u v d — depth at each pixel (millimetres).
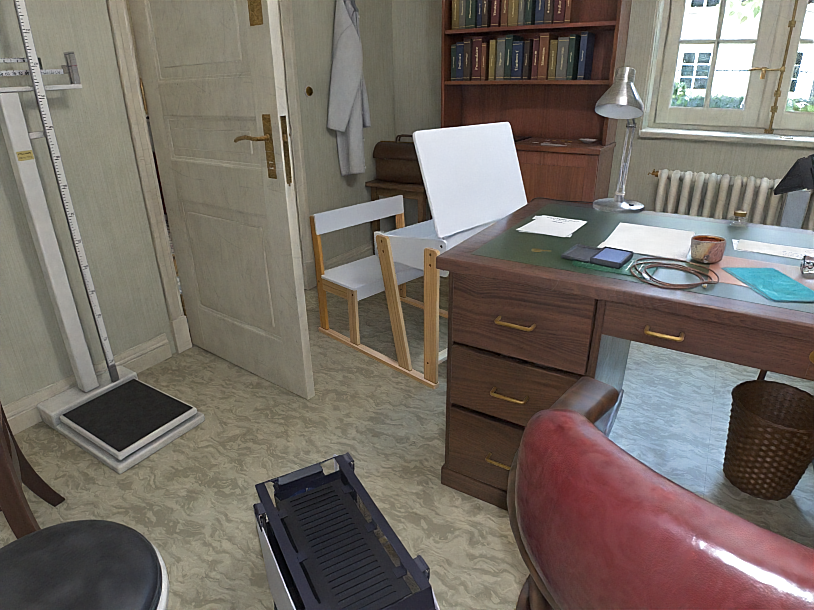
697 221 1576
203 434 1857
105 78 1903
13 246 1751
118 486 1609
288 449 1778
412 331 2609
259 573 1316
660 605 330
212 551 1380
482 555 1361
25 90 1578
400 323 2156
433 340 2042
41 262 1759
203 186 1998
